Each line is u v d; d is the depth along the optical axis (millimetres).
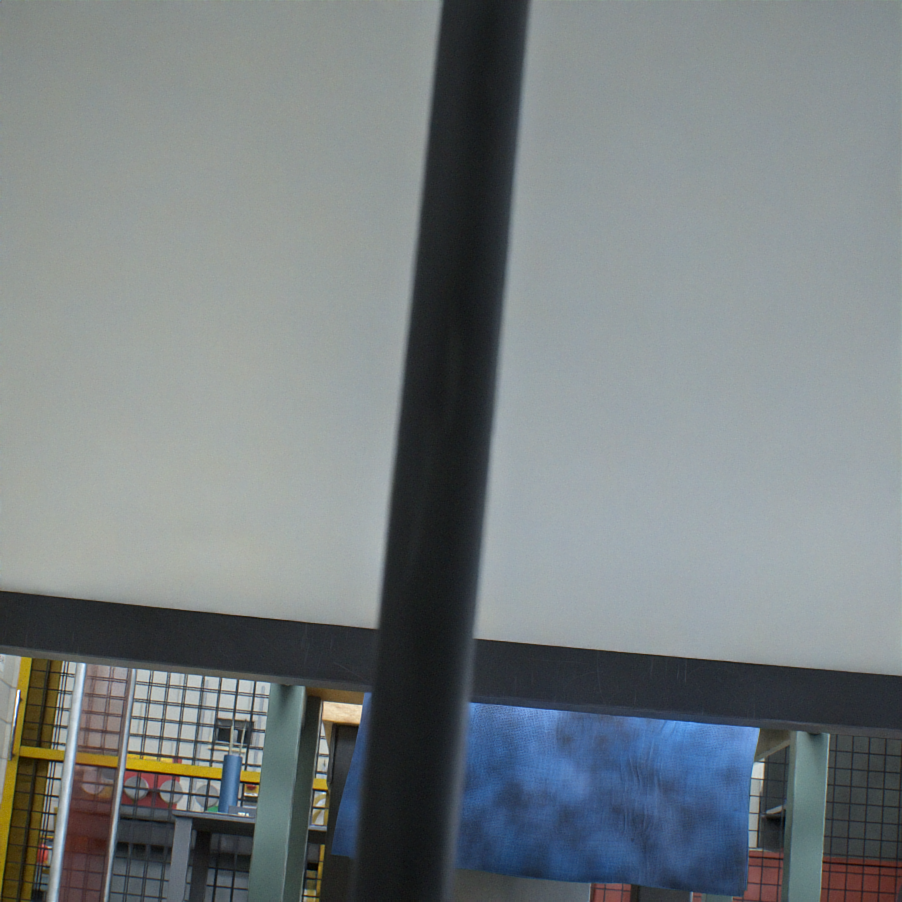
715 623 1278
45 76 552
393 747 120
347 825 1488
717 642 1347
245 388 846
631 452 888
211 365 818
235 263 693
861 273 642
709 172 575
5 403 909
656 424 840
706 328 712
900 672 1403
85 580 1348
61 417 924
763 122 538
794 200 589
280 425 900
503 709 1518
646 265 656
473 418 126
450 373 127
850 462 868
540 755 1509
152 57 534
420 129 566
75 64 543
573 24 493
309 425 895
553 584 1201
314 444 928
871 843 5895
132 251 690
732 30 487
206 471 1001
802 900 1570
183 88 553
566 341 743
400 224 641
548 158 578
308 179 611
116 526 1159
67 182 631
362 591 1284
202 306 743
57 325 783
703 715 1408
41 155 610
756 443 853
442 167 132
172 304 744
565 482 952
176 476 1019
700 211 605
